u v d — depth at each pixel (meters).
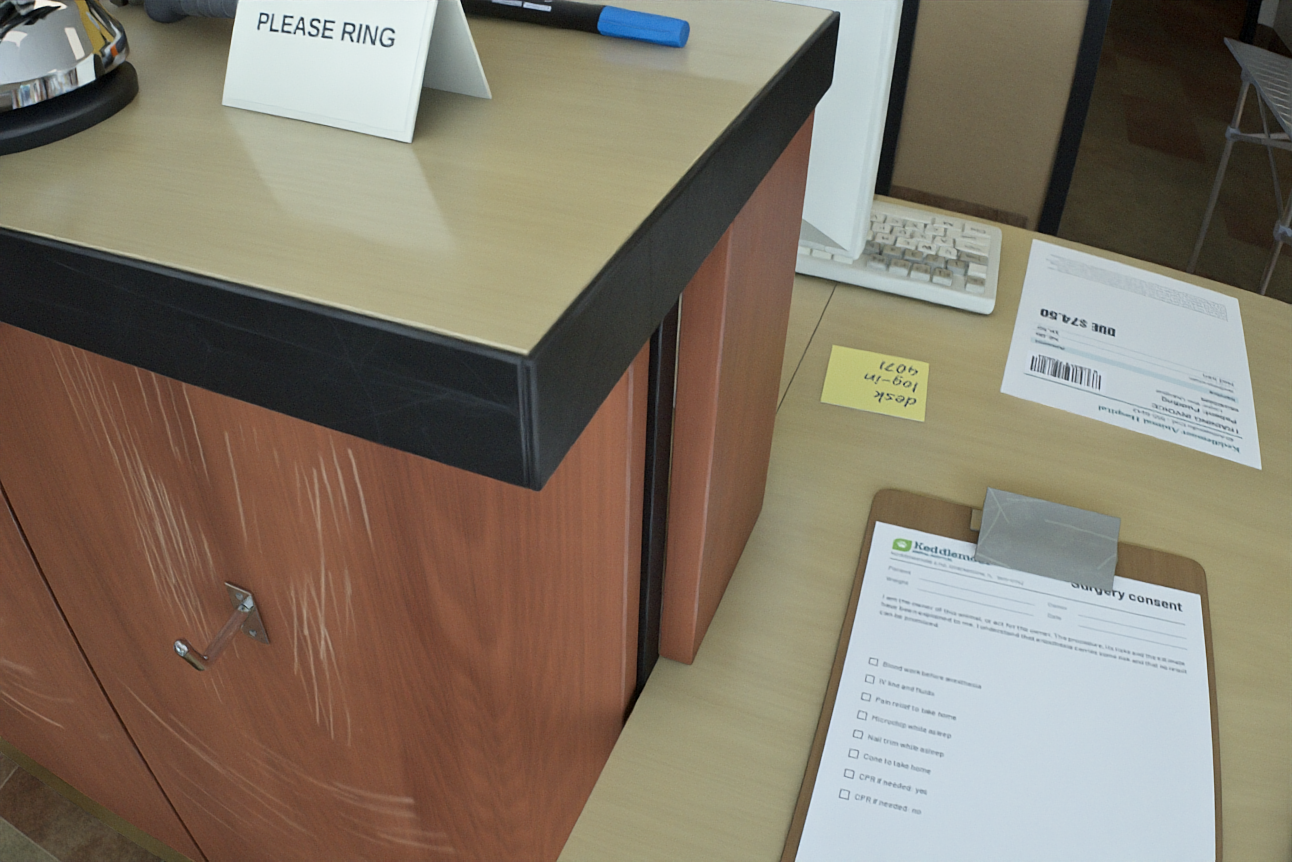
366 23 0.306
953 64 2.218
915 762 0.492
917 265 0.846
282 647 0.621
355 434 0.257
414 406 0.242
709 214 0.324
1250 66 1.890
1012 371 0.771
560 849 0.649
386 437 0.253
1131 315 0.850
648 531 0.459
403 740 0.634
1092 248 0.946
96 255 0.255
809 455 0.683
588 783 0.579
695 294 0.400
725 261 0.386
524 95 0.345
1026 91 2.190
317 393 0.253
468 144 0.310
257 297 0.240
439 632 0.538
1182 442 0.711
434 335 0.227
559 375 0.236
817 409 0.722
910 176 2.427
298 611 0.584
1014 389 0.752
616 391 0.391
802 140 0.461
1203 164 3.181
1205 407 0.748
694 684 0.533
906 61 2.245
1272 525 0.642
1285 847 0.445
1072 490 0.665
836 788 0.480
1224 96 3.877
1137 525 0.639
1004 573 0.597
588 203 0.280
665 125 0.327
